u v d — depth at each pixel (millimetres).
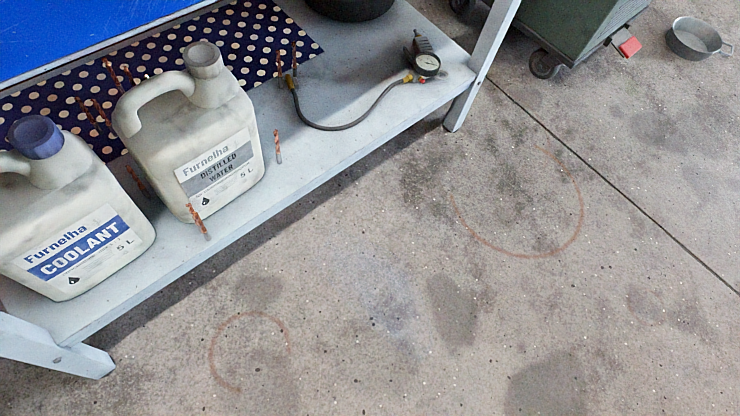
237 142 695
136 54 950
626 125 1347
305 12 1073
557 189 1207
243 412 871
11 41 328
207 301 960
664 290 1105
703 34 1566
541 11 1211
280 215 1074
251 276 997
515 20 1282
